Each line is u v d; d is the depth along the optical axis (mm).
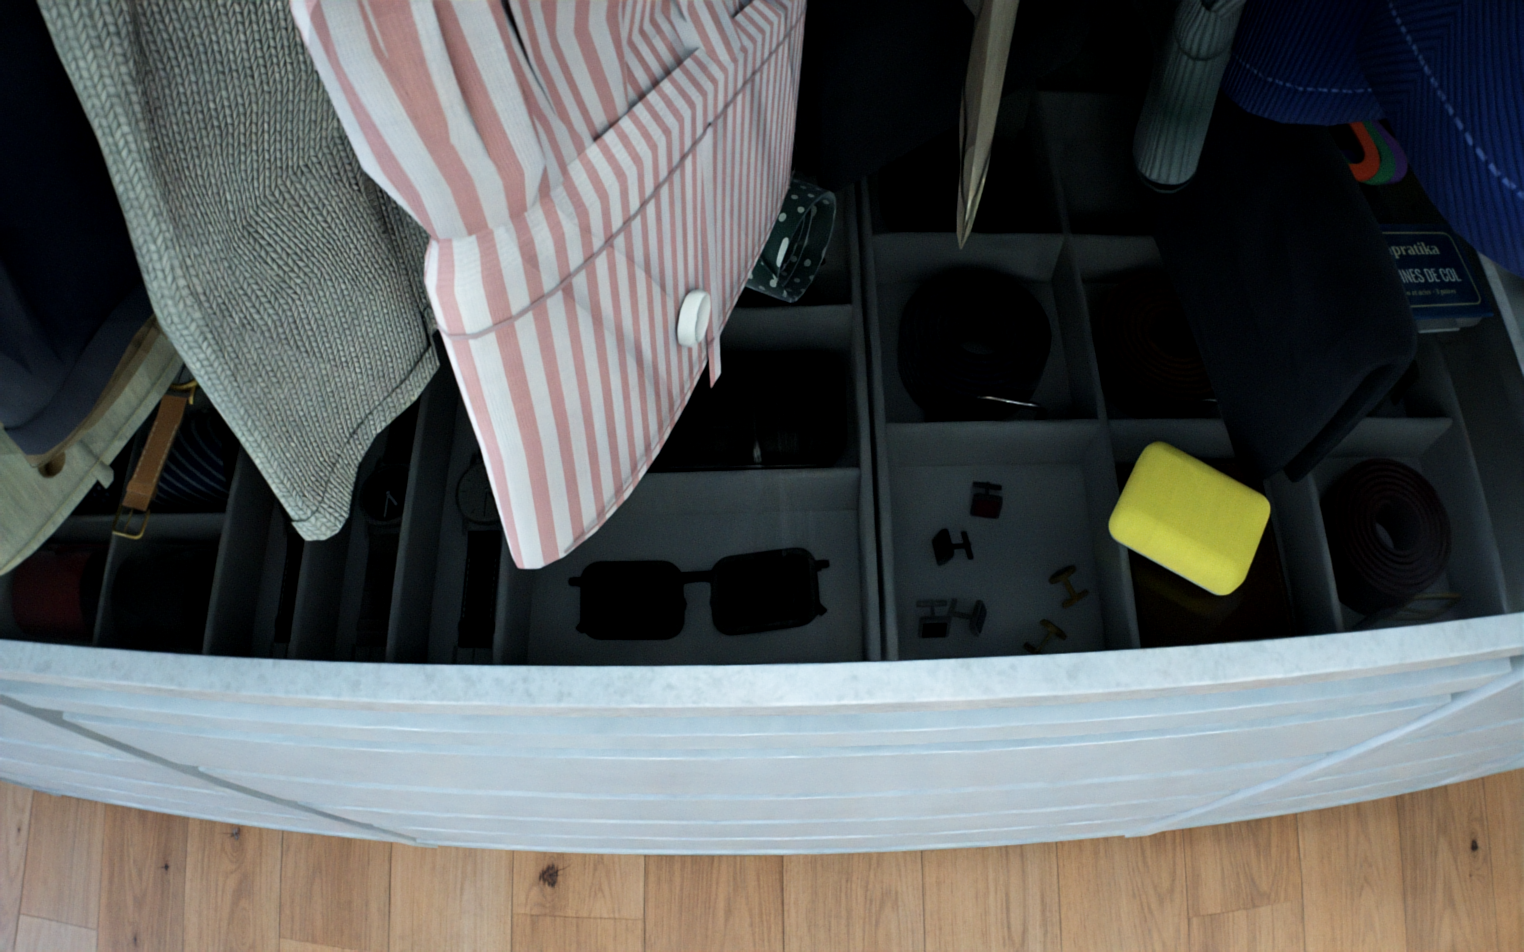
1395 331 325
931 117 509
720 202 174
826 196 475
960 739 505
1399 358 334
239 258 173
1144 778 716
